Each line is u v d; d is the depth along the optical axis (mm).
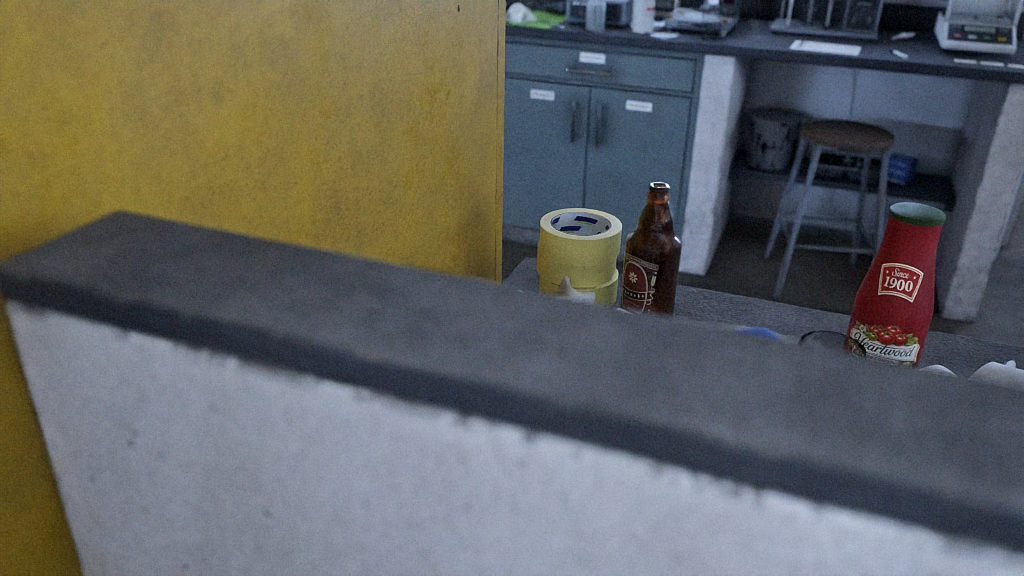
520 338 362
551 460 335
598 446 324
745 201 3570
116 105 527
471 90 1049
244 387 384
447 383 338
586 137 3068
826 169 3176
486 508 360
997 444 302
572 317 380
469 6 998
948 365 988
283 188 711
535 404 326
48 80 478
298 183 730
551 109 3072
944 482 283
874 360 352
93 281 402
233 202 652
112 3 510
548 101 3063
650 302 1034
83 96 502
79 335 412
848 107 3262
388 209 897
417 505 375
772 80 3323
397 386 349
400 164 905
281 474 401
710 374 340
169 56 561
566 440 332
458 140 1039
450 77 984
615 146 3042
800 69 3267
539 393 326
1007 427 311
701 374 339
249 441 399
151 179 566
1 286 419
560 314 382
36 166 480
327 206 781
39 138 479
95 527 482
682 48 2784
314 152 745
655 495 324
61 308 409
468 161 1082
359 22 776
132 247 438
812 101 3301
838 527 299
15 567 518
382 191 877
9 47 451
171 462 429
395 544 392
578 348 356
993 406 323
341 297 393
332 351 355
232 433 401
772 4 3177
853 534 298
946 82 3102
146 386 410
